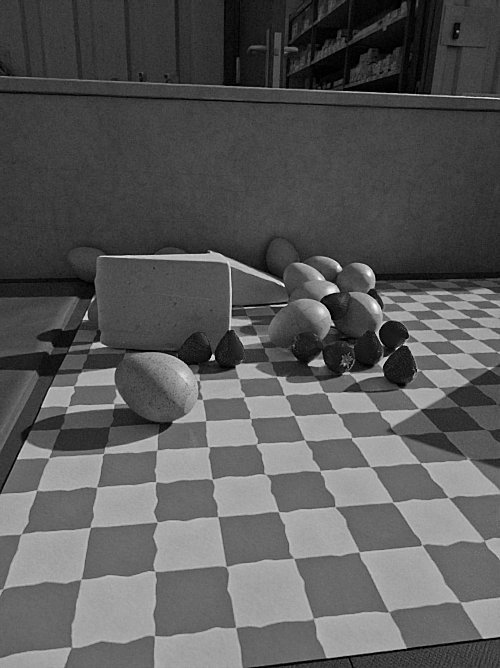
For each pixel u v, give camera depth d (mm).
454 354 616
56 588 282
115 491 361
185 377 430
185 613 269
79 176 856
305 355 565
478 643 259
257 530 328
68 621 263
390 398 504
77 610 269
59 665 241
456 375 559
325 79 5896
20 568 294
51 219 873
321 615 270
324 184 924
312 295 672
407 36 3382
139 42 2615
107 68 2615
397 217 967
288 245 912
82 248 861
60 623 262
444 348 633
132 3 2551
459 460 407
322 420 461
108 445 415
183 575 293
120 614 268
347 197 939
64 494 356
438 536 327
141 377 422
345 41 4592
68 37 2541
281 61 1773
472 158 949
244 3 2442
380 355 569
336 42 4793
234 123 864
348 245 972
